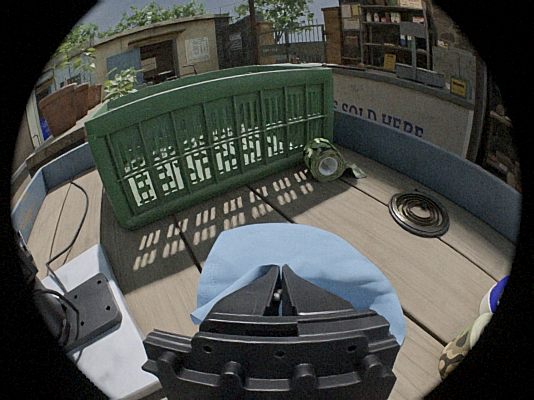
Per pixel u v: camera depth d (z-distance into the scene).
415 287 0.190
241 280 0.133
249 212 0.321
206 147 0.305
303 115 0.380
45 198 0.419
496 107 1.342
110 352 0.130
